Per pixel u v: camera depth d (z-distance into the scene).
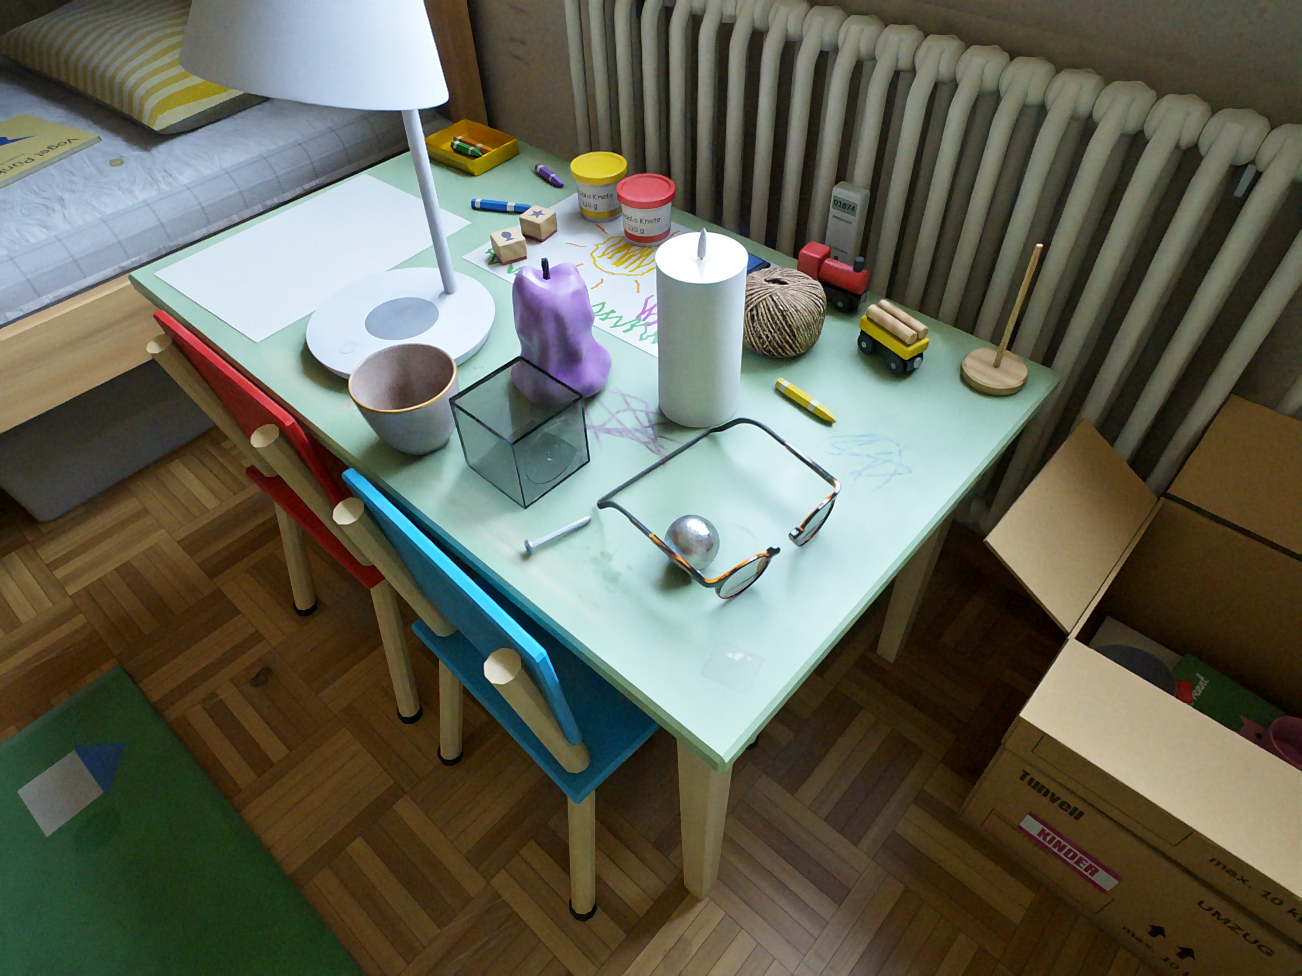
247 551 1.299
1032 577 0.711
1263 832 0.574
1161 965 0.864
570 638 0.598
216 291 0.905
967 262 0.865
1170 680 0.801
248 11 0.561
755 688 0.565
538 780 1.037
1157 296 0.754
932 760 1.043
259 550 1.300
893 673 1.128
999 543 0.711
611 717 0.790
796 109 0.897
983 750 1.051
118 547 1.311
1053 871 0.910
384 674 1.145
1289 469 0.749
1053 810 0.848
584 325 0.728
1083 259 0.851
